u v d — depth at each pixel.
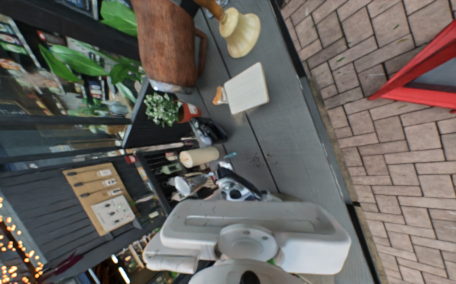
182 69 0.265
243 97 0.235
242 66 0.271
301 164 0.266
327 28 0.753
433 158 0.678
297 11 0.808
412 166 0.734
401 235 0.873
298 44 0.861
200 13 0.290
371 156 0.829
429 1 0.543
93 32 0.291
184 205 0.165
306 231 0.113
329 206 0.260
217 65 0.310
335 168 0.863
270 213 0.141
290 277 0.066
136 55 0.374
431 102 0.556
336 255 0.096
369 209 0.937
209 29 0.291
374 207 0.914
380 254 0.994
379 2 0.617
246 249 0.112
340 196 0.240
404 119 0.693
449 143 0.632
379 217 0.915
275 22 0.210
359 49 0.706
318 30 0.779
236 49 0.251
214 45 0.296
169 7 0.199
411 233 0.837
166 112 0.332
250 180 0.379
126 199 1.416
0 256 0.868
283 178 0.305
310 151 0.246
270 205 0.156
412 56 0.612
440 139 0.646
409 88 0.572
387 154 0.780
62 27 0.268
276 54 0.225
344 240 0.096
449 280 0.803
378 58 0.677
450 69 0.453
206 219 0.138
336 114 0.864
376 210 0.913
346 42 0.729
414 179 0.747
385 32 0.636
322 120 0.867
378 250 0.993
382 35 0.644
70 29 0.275
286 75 0.226
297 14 0.813
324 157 0.234
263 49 0.235
